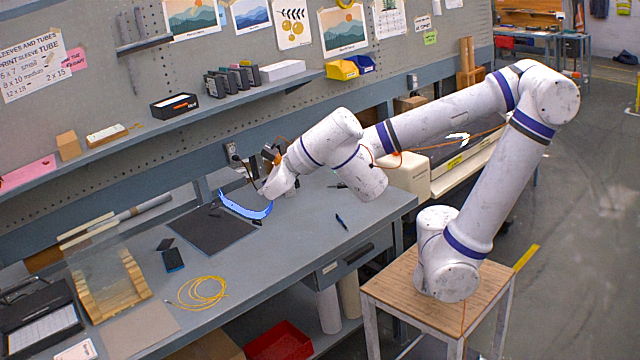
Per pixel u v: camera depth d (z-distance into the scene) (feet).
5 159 4.495
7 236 4.695
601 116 15.018
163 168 6.031
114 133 4.803
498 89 3.790
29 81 4.473
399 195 5.975
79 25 4.714
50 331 3.957
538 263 8.376
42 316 4.202
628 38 22.156
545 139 3.458
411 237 8.399
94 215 5.503
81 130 5.117
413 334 7.351
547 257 8.478
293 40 6.858
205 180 6.538
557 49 18.102
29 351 3.748
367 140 4.120
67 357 3.742
